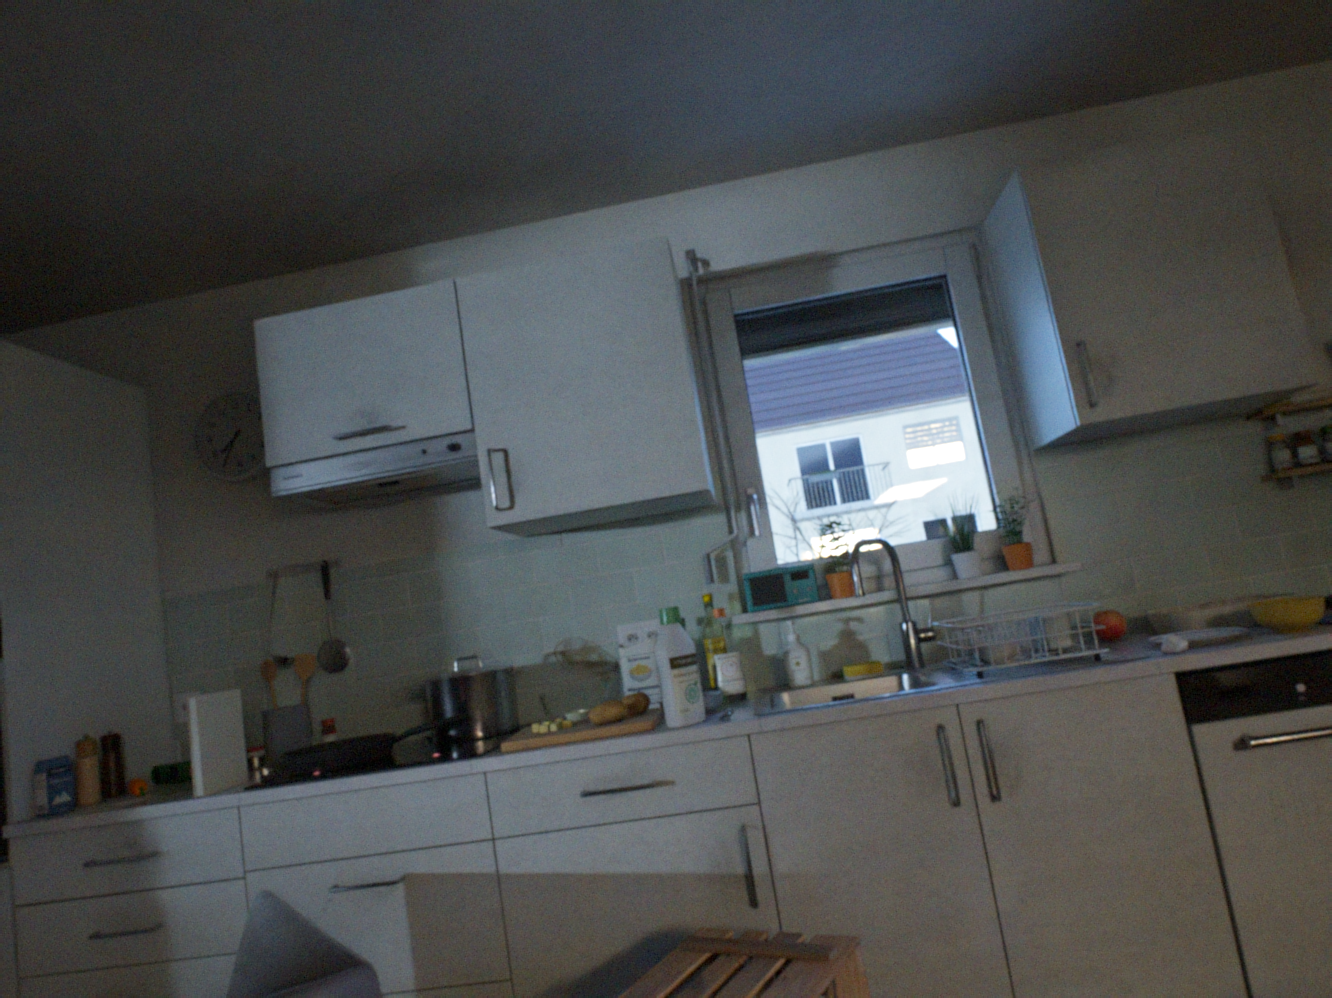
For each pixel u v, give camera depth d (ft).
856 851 5.817
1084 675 5.715
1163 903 5.551
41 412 7.610
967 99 7.733
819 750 5.924
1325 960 5.421
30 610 7.137
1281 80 8.033
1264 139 7.986
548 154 7.560
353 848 6.230
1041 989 5.577
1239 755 5.626
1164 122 8.118
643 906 5.940
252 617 8.604
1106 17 6.830
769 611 7.691
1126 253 6.885
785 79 7.006
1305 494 7.565
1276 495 7.590
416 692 8.310
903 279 8.245
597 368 7.299
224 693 6.858
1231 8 6.957
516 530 7.743
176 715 8.544
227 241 8.156
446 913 6.095
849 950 4.427
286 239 8.302
